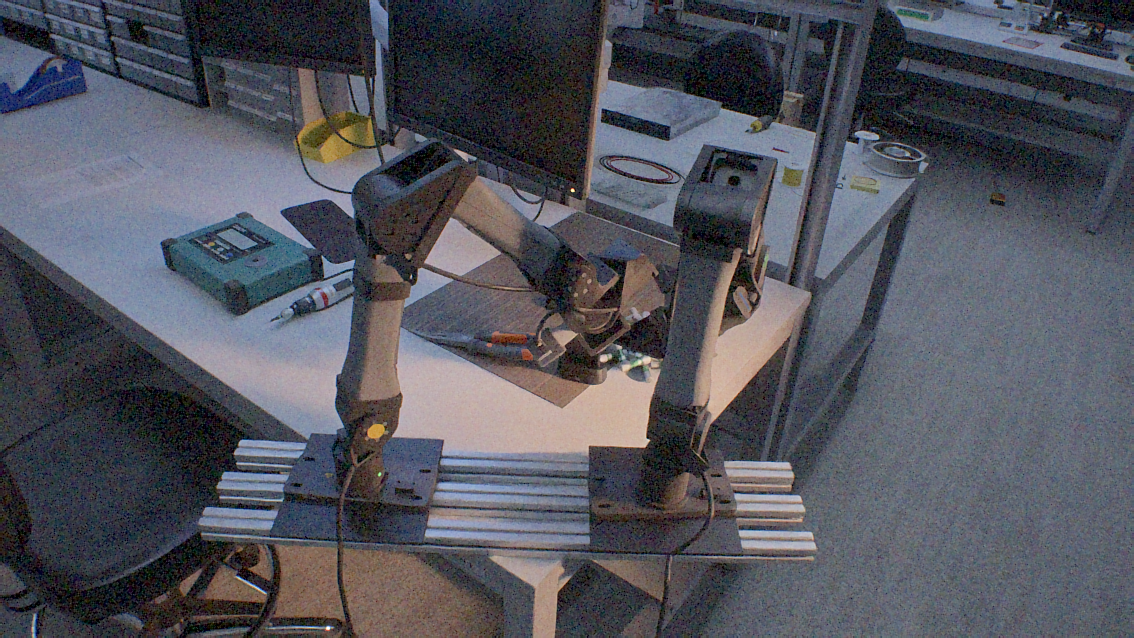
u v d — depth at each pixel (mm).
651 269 1021
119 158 1951
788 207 1890
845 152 2091
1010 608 1897
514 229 882
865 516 2153
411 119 1540
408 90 1522
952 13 4462
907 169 2097
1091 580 1977
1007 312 3154
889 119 5304
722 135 2310
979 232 3809
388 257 813
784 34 7428
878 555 2034
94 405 1451
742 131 2352
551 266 928
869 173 2120
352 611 1809
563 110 1273
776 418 1710
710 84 2916
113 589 1129
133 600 1156
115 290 1417
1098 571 2004
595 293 981
